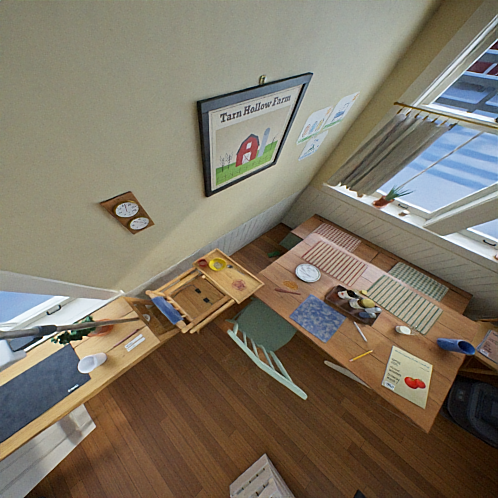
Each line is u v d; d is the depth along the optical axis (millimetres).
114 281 876
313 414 1325
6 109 256
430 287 1389
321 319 1026
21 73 240
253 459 1198
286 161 971
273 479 1023
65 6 221
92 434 1255
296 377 1446
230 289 1089
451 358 930
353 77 719
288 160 976
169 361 1497
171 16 281
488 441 1125
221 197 852
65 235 489
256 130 607
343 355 932
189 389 1397
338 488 1134
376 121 1044
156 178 522
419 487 1139
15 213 371
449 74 825
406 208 1333
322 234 1659
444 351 947
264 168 849
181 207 717
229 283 1110
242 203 1069
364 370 897
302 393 712
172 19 285
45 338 863
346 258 1253
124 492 1116
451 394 1290
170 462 1187
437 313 1053
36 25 219
